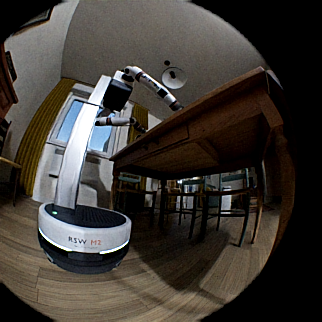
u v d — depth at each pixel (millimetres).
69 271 214
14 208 553
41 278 121
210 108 272
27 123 1144
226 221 926
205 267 250
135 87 1884
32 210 748
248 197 360
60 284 141
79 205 676
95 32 683
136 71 568
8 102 305
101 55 1164
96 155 1741
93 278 239
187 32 477
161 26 520
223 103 219
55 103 1372
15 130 867
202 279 172
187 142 367
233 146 437
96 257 272
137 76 585
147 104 2333
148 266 368
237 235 429
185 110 333
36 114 1168
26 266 129
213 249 397
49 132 1429
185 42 678
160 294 157
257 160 358
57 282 144
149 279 261
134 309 92
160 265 368
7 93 249
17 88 548
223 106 221
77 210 522
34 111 1226
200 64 966
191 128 352
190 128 357
